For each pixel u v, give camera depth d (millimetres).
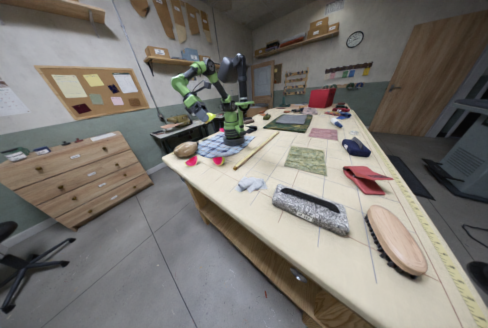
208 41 2383
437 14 1681
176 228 1150
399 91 2177
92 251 1026
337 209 285
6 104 971
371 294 193
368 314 181
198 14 2138
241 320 636
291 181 455
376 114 2511
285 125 1068
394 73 2126
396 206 321
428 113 2061
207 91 2683
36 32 1007
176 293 754
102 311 705
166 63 1885
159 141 2092
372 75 2389
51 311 714
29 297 777
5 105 969
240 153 705
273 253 683
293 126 1018
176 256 941
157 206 1416
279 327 603
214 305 695
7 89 961
